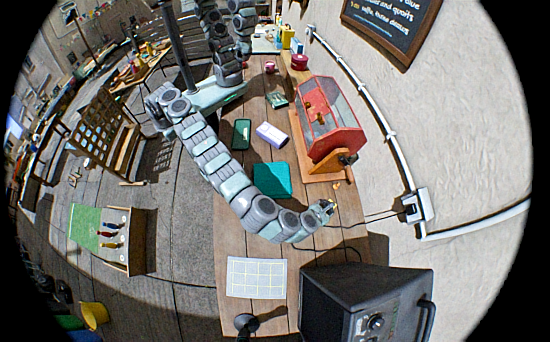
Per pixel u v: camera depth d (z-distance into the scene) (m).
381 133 0.574
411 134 0.405
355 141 0.524
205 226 1.251
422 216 0.317
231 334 0.367
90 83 2.937
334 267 0.453
